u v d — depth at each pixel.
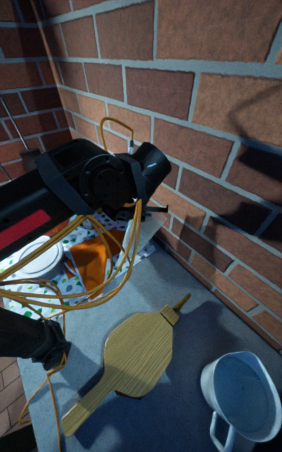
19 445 0.554
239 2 0.209
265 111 0.240
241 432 0.285
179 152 0.396
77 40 0.488
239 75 0.243
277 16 0.192
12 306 0.550
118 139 0.572
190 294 0.542
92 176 0.171
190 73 0.293
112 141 0.609
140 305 0.546
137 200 0.220
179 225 0.537
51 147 0.881
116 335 0.456
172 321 0.477
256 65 0.225
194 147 0.358
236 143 0.290
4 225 0.150
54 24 0.538
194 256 0.556
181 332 0.493
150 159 0.225
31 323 0.314
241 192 0.325
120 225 0.793
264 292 0.400
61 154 0.183
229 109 0.274
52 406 0.395
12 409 1.015
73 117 0.776
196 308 0.537
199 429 0.367
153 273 0.623
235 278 0.454
